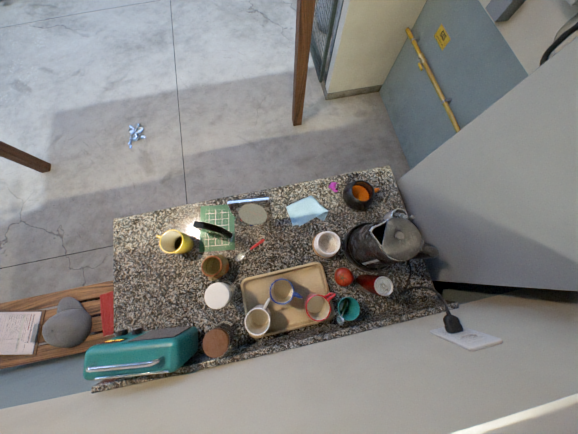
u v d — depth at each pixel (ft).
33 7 7.441
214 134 6.016
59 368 2.928
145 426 1.198
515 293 2.048
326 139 5.983
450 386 1.003
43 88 6.457
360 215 2.510
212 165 5.761
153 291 2.281
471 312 1.837
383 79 5.978
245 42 6.946
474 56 3.530
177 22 7.194
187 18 7.245
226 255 2.384
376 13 4.229
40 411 1.654
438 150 1.975
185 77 6.556
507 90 3.168
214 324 2.199
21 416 1.624
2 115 6.196
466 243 1.875
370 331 1.931
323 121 6.140
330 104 6.298
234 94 6.385
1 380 2.872
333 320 2.212
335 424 0.929
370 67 5.490
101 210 5.421
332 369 1.409
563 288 1.247
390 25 4.522
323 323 2.205
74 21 7.230
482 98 3.551
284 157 5.830
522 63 2.916
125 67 6.667
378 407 0.975
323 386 1.238
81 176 5.670
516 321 1.485
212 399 1.348
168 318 2.212
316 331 2.070
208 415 1.188
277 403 1.169
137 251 2.392
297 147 5.912
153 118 6.157
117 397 1.649
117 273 2.328
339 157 5.835
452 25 3.781
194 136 5.998
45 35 7.060
